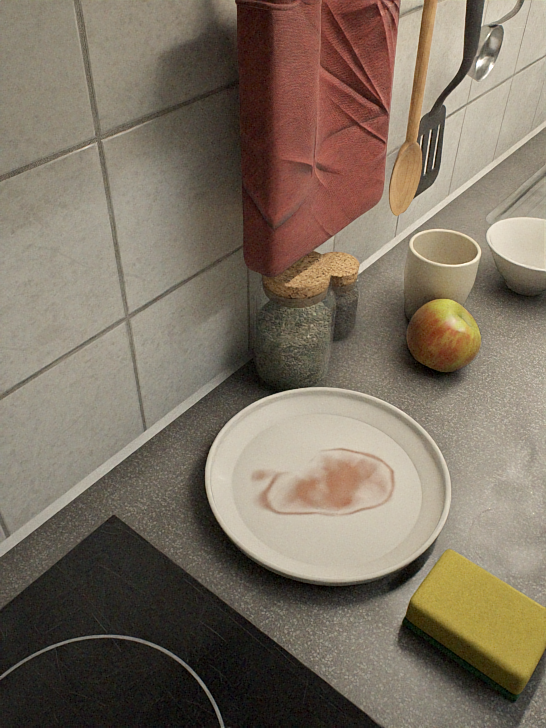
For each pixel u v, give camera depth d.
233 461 0.605
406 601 0.515
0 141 0.390
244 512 0.566
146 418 0.625
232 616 0.497
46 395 0.509
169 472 0.604
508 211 0.964
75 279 0.482
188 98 0.493
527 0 0.908
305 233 0.561
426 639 0.488
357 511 0.568
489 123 0.993
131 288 0.532
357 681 0.469
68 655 0.473
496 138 1.044
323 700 0.453
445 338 0.666
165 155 0.499
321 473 0.598
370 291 0.816
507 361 0.724
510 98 1.017
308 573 0.517
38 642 0.480
